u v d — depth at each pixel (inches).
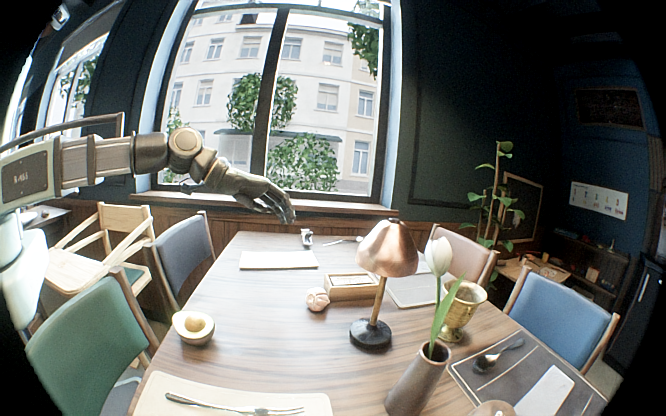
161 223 34.47
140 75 26.68
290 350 11.97
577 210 46.68
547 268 43.04
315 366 10.83
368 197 47.50
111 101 25.76
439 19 35.40
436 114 40.37
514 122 45.30
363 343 12.59
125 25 20.12
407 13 34.10
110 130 27.43
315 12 36.61
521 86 43.76
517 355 9.08
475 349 11.35
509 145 31.39
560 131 52.63
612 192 26.15
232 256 24.95
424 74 38.07
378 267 11.14
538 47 42.09
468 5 35.10
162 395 5.36
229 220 37.06
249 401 7.25
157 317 37.86
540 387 4.96
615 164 23.06
